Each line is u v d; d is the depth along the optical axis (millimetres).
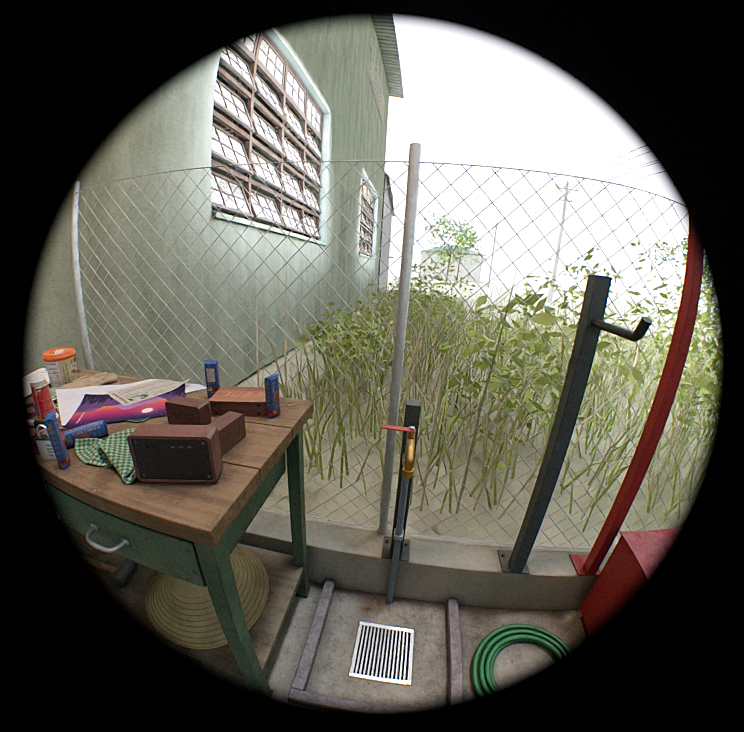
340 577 1119
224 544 514
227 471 570
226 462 598
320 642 930
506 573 1005
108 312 1597
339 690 774
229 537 610
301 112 4016
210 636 735
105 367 1613
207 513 464
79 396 779
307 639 897
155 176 1763
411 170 789
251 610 840
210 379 851
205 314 2504
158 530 454
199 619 749
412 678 823
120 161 1467
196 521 445
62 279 1277
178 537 492
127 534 518
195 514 458
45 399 633
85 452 561
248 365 3305
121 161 1474
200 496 498
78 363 1434
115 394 835
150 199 1766
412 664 871
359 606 1071
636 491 844
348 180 6666
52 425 473
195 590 785
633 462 846
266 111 3124
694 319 679
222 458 607
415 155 775
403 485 914
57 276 1243
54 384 822
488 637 928
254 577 934
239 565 931
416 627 1000
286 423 763
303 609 1042
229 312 2851
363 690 779
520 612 1046
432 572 1045
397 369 957
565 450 839
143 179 1675
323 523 1196
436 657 894
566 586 990
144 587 856
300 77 3737
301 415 810
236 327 2998
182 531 443
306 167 4572
